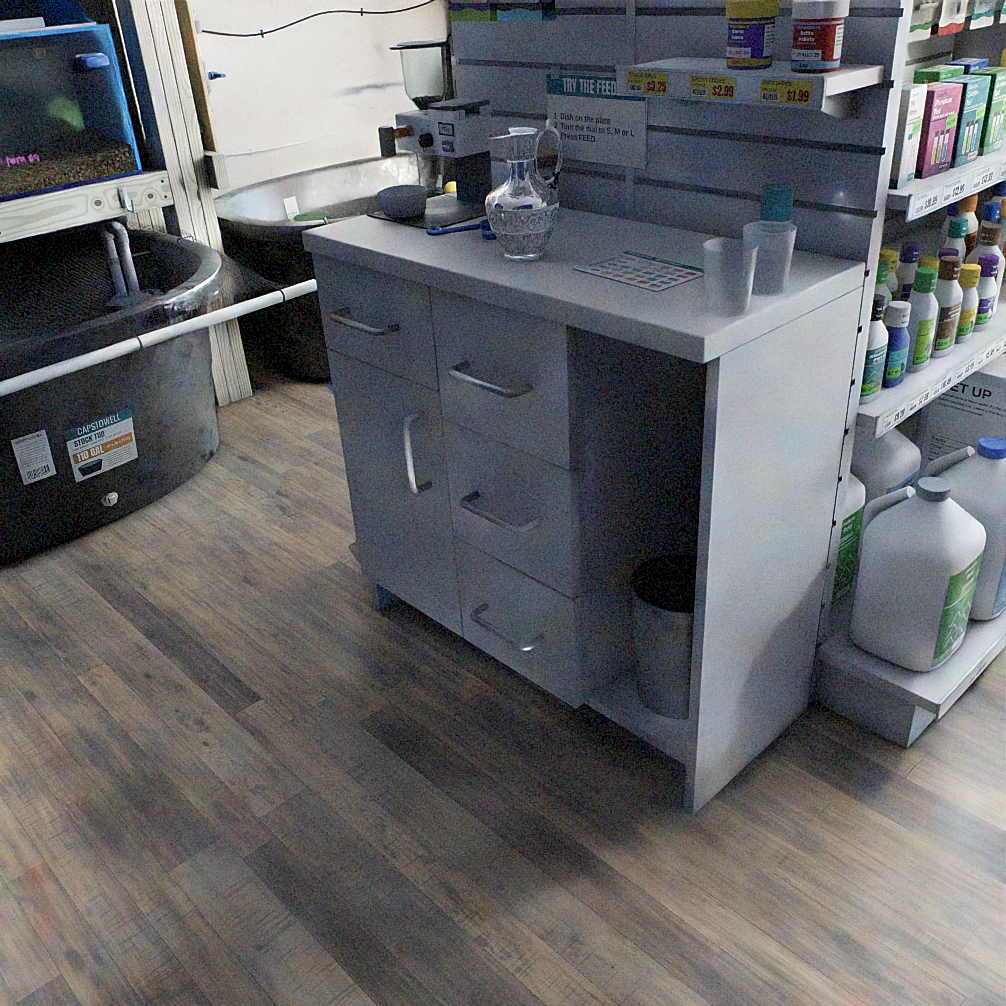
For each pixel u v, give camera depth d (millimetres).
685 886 1339
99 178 2428
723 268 1254
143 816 1504
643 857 1385
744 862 1368
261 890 1372
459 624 1691
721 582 1261
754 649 1401
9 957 1299
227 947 1296
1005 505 1496
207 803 1521
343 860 1410
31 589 2078
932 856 1358
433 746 1602
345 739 1628
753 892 1324
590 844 1411
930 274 1423
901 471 1632
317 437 2654
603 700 1517
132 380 2165
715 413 1117
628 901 1323
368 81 3383
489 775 1539
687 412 1448
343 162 3391
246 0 2993
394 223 1559
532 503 1403
